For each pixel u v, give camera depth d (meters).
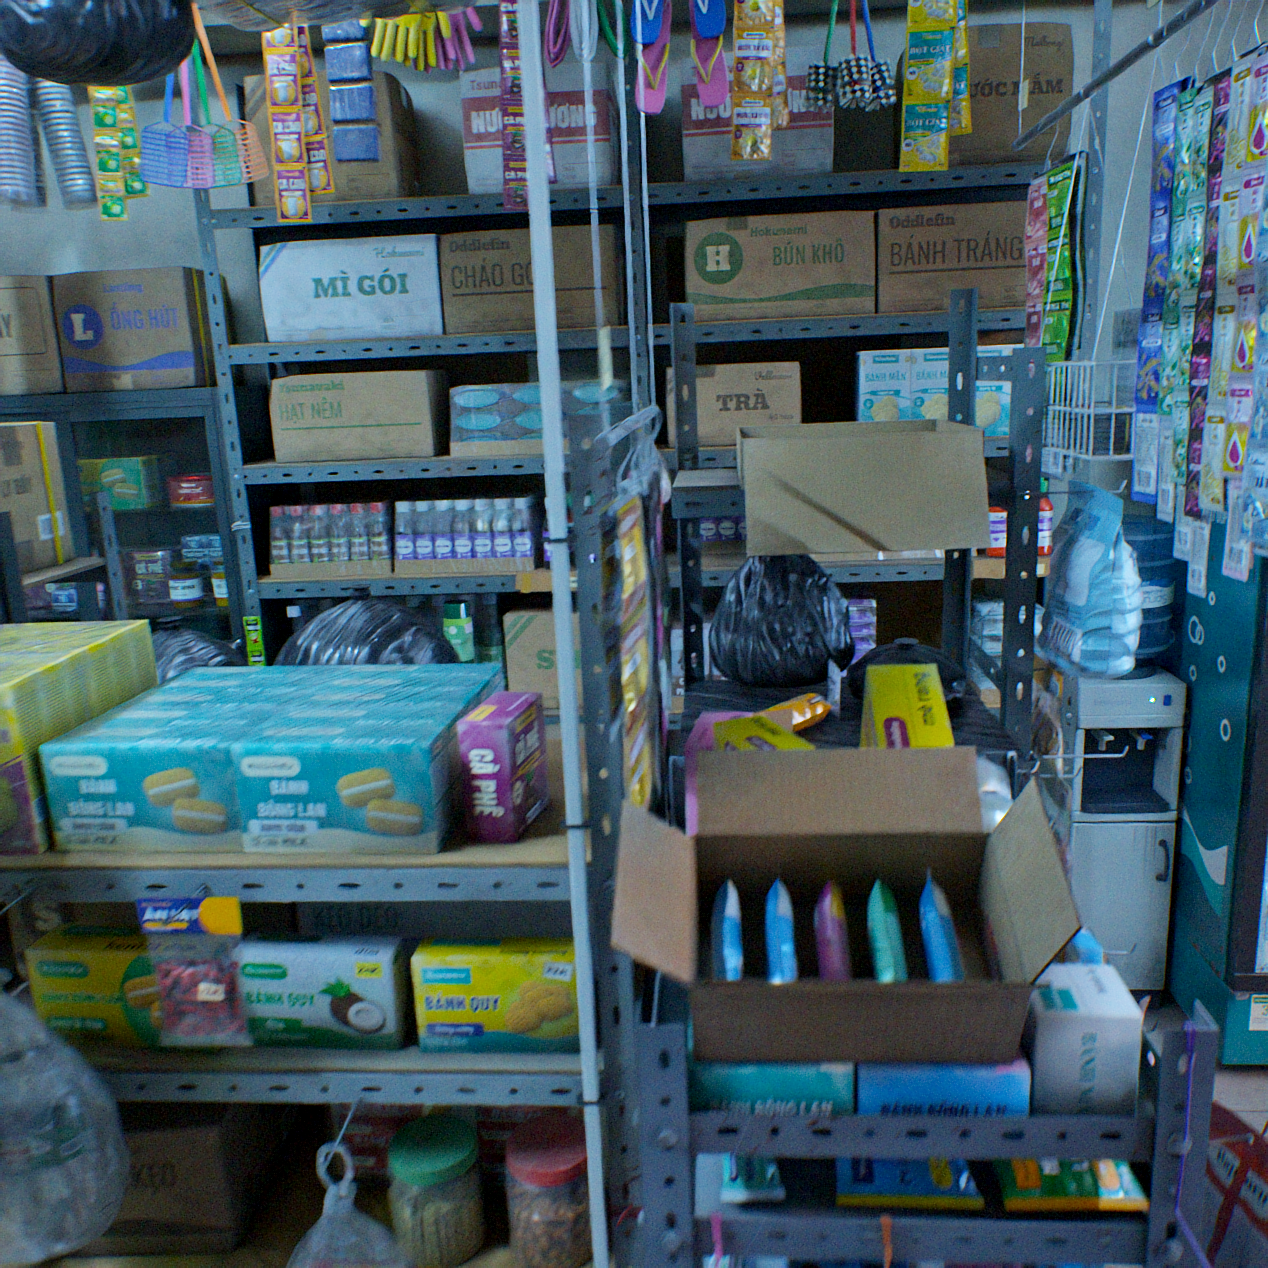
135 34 1.642
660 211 2.976
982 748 1.609
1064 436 1.659
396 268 2.739
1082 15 2.800
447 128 2.977
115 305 2.831
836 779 0.992
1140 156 2.864
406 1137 1.488
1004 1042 0.881
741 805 0.990
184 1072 1.379
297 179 2.508
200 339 2.885
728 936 0.942
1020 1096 0.899
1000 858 0.930
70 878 1.324
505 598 3.264
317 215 2.695
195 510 3.263
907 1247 0.927
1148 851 2.976
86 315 2.843
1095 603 1.549
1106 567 1.539
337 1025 1.389
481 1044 1.374
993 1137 0.897
